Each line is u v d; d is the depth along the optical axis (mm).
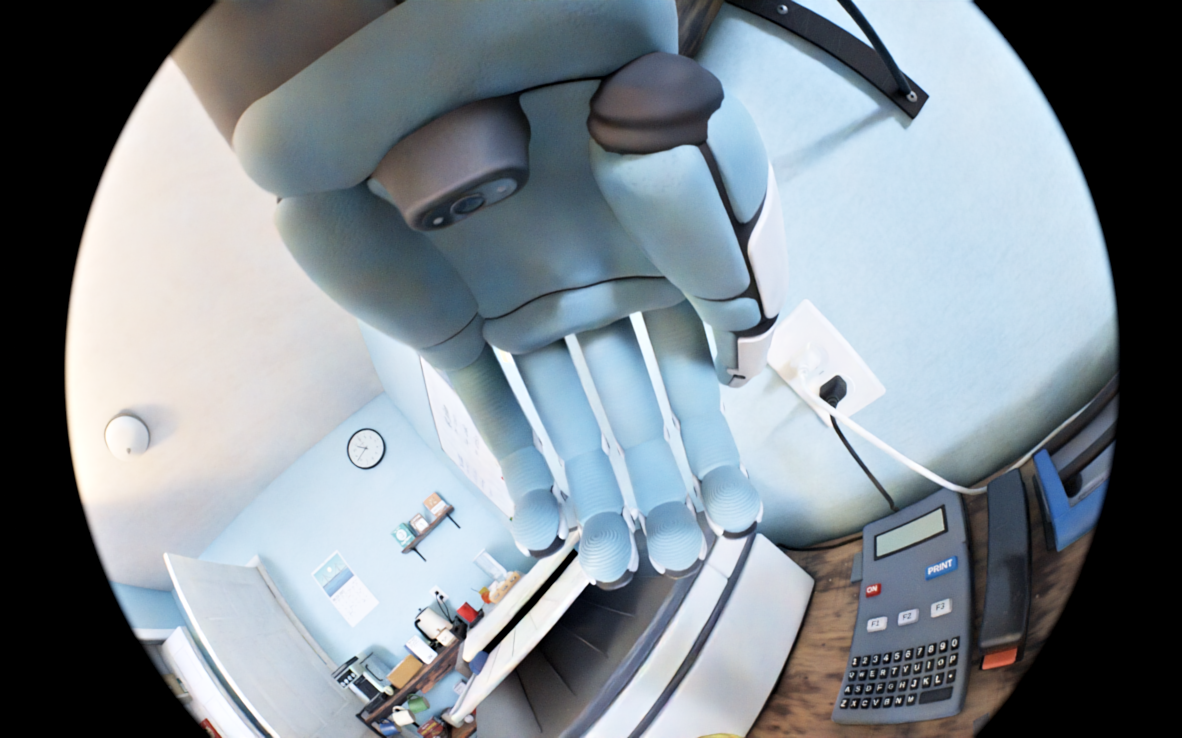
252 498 1222
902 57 60
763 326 61
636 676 168
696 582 227
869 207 143
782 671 186
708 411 92
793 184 171
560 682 197
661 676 170
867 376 200
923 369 164
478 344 74
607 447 100
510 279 58
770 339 71
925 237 123
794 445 290
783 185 176
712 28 126
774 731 127
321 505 1487
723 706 158
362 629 1175
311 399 1441
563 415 90
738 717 151
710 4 102
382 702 759
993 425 121
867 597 158
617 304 71
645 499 85
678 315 83
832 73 103
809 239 186
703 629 202
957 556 99
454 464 1663
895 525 180
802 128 143
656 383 368
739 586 232
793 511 336
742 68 138
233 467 995
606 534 64
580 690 169
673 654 183
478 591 1512
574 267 60
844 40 78
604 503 80
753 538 264
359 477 1705
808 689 146
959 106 51
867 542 200
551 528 59
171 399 501
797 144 152
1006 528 61
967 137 60
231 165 398
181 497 601
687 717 149
